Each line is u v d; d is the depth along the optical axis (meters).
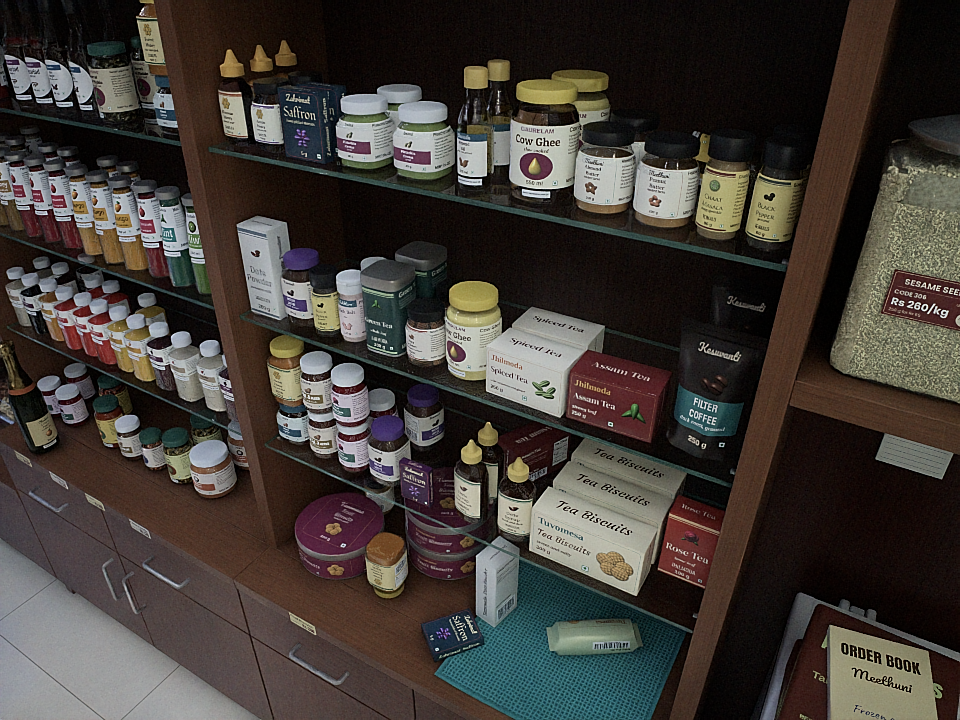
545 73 1.085
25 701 1.909
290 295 1.203
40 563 2.202
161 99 1.137
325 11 1.233
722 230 0.776
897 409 0.728
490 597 1.345
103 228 1.406
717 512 1.079
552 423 1.004
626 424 0.969
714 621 0.993
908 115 0.868
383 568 1.383
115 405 1.792
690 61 0.971
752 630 1.386
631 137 0.815
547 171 0.858
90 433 1.891
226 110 1.075
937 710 0.878
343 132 0.978
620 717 1.223
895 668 0.916
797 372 0.778
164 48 1.028
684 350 0.900
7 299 1.804
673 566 1.128
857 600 1.230
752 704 1.480
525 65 1.095
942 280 0.681
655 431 0.978
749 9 0.904
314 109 0.989
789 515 1.223
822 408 0.770
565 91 0.820
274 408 1.421
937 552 1.112
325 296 1.159
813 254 0.700
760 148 0.977
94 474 1.751
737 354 0.863
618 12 0.989
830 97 0.629
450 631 1.349
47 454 1.813
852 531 1.174
